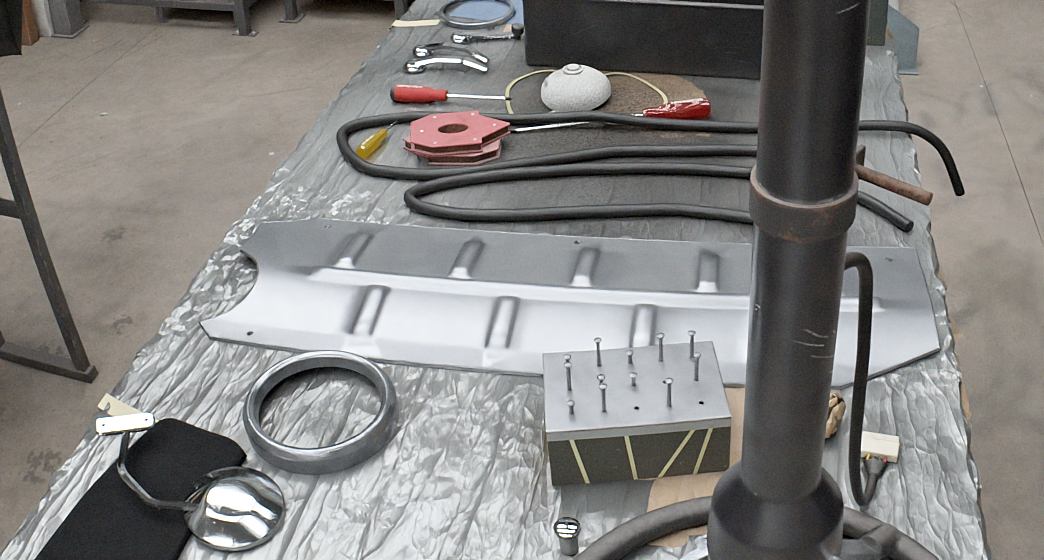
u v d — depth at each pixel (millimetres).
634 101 1724
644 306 1202
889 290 1255
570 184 1481
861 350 716
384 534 880
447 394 1071
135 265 2408
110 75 3380
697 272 1282
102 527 809
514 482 962
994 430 2073
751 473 636
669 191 1476
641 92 1755
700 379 1010
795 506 635
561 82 1680
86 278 2327
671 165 1513
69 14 3630
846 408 1083
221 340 1107
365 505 911
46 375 1975
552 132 1617
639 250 1333
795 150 532
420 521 901
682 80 1802
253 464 939
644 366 1024
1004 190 2968
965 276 2584
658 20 1782
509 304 1193
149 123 3091
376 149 1542
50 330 2120
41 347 2058
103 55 3524
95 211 2607
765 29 526
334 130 1587
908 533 918
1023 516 1845
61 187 2694
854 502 956
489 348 1137
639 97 1738
